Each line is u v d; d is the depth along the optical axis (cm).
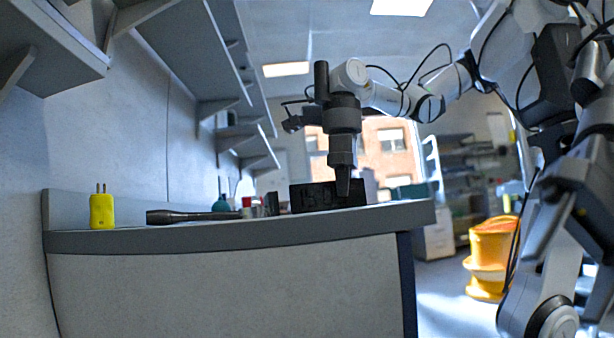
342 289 26.9
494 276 174.8
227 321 25.9
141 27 51.6
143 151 59.1
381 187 407.6
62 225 28.9
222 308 26.1
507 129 449.0
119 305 25.4
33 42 16.2
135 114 56.0
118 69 48.5
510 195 165.6
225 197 80.6
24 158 24.2
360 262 27.4
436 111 68.9
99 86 42.2
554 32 37.7
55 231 26.3
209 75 80.2
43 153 28.1
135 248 26.5
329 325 26.2
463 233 416.6
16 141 22.7
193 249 26.8
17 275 20.0
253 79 126.6
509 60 47.8
